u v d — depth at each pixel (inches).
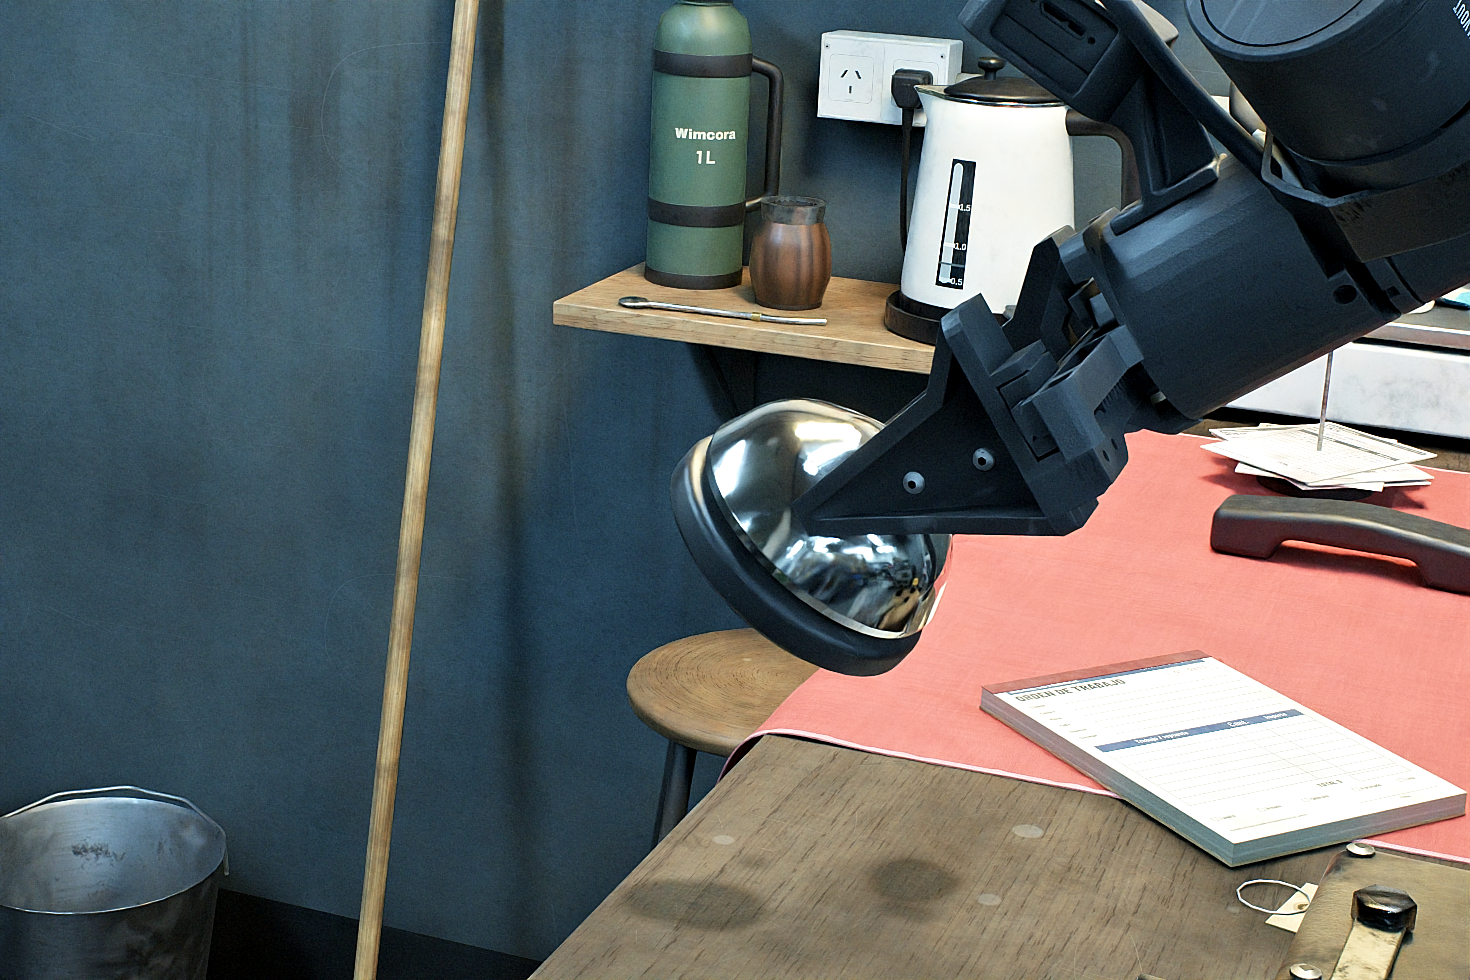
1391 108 21.33
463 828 105.64
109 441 106.96
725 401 95.78
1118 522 63.86
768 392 95.02
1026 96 80.60
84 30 101.84
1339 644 55.50
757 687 86.45
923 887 42.75
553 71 94.69
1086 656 54.11
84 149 103.40
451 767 105.02
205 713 109.01
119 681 110.28
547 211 96.37
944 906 42.08
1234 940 41.34
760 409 26.34
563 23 94.01
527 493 100.09
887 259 91.82
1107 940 41.13
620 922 40.95
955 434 24.02
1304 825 44.73
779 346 83.64
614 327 85.71
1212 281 23.50
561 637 101.32
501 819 104.81
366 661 105.15
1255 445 68.06
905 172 87.93
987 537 61.63
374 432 101.95
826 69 88.73
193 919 101.74
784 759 47.91
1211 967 40.37
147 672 109.58
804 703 50.53
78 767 112.47
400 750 105.75
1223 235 23.47
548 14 94.13
